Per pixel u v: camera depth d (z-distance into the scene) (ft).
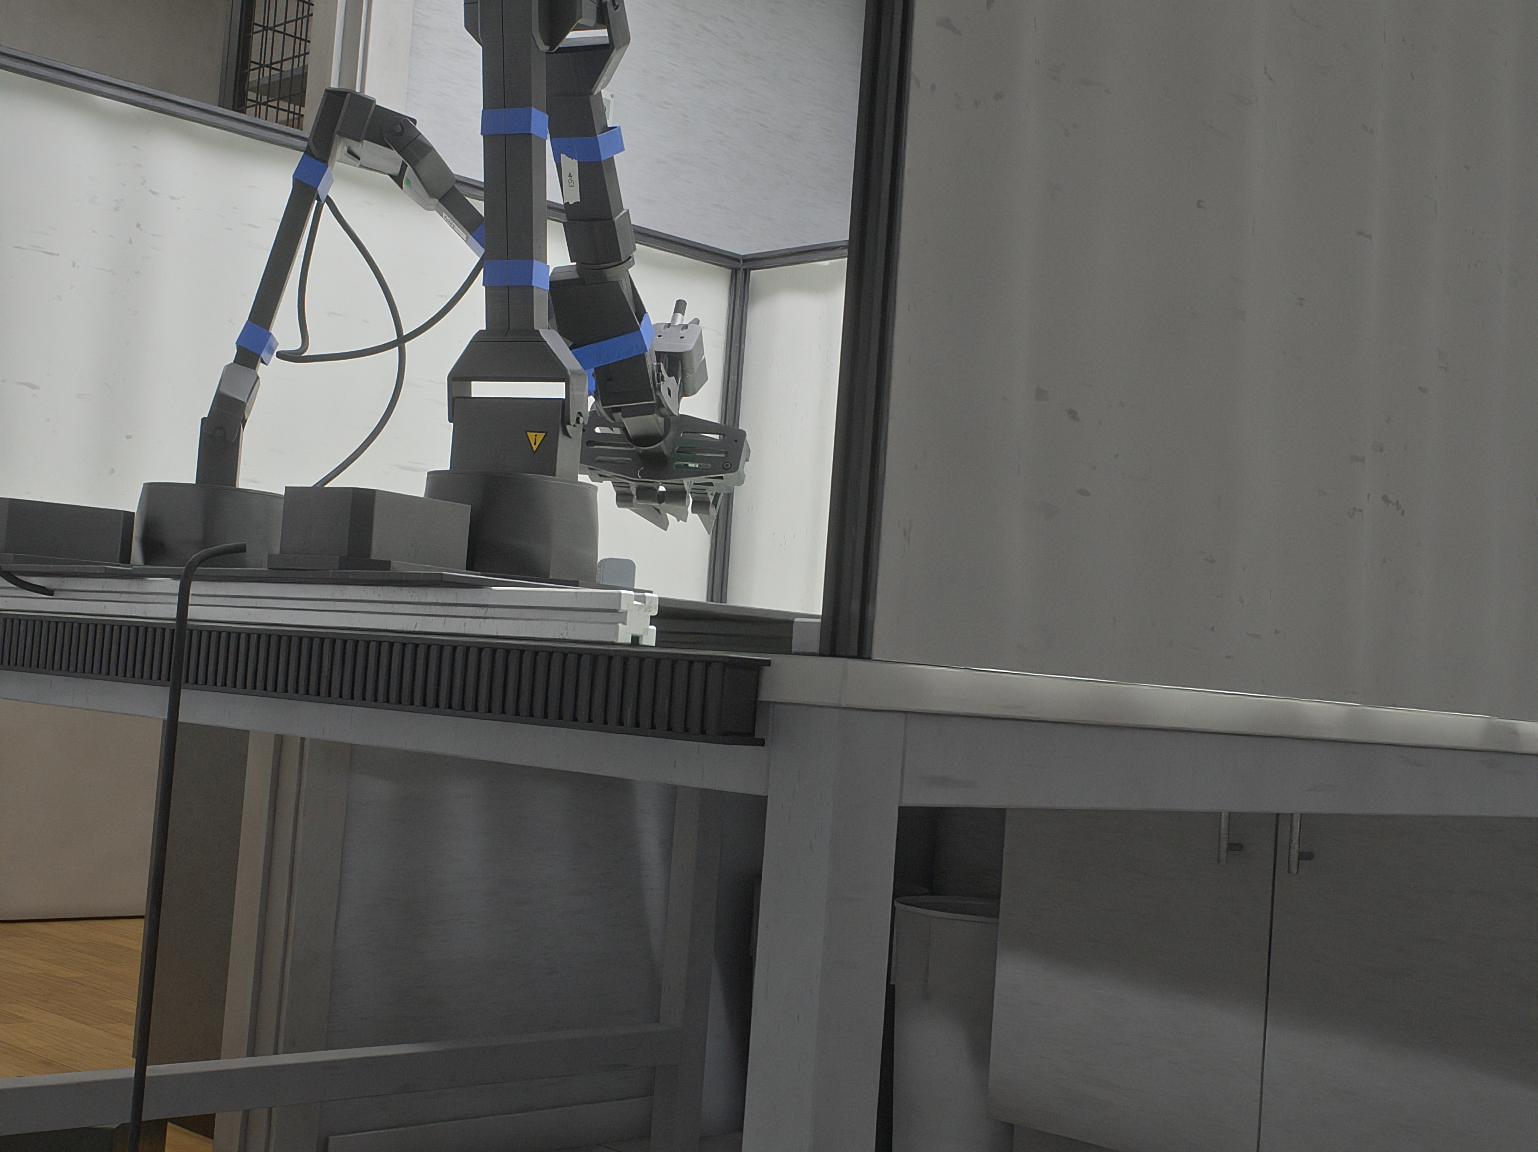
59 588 5.277
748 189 10.516
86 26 16.678
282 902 8.606
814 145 10.869
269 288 5.787
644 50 9.986
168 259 7.417
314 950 8.649
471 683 3.753
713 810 9.075
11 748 15.851
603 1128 9.850
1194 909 8.067
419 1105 9.099
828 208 10.954
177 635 4.238
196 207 7.514
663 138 10.084
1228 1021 7.916
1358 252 4.234
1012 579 3.422
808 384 9.103
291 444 7.787
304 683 4.155
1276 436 4.051
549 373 4.722
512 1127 9.447
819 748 3.291
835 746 3.266
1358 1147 7.496
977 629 3.359
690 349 5.623
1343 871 7.638
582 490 4.714
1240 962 7.904
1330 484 4.193
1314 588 4.171
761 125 10.578
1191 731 3.969
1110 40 3.620
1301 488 4.137
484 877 9.344
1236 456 3.885
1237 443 3.887
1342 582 4.203
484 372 4.785
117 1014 12.322
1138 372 3.737
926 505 3.326
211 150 7.557
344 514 4.241
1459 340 4.572
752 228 10.540
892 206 3.299
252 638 4.314
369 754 8.883
